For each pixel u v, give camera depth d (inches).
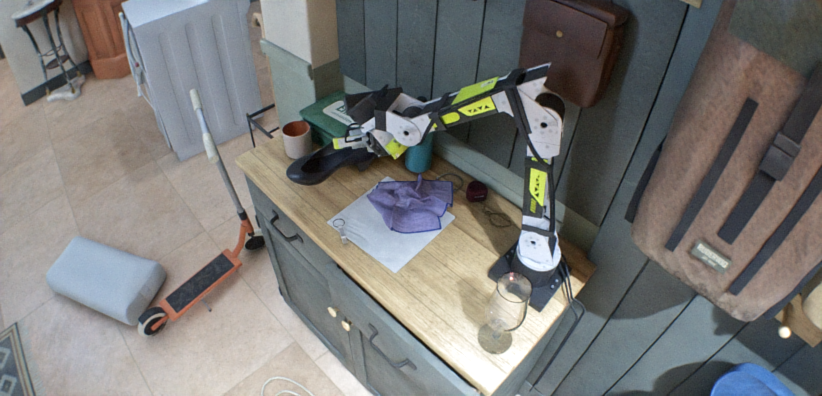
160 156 96.90
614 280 37.23
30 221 80.90
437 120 28.43
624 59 26.66
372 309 36.00
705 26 21.22
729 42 15.22
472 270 37.50
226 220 83.17
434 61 40.27
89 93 120.48
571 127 32.97
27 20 93.09
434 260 38.15
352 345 51.45
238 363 62.88
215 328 66.78
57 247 76.22
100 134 103.91
